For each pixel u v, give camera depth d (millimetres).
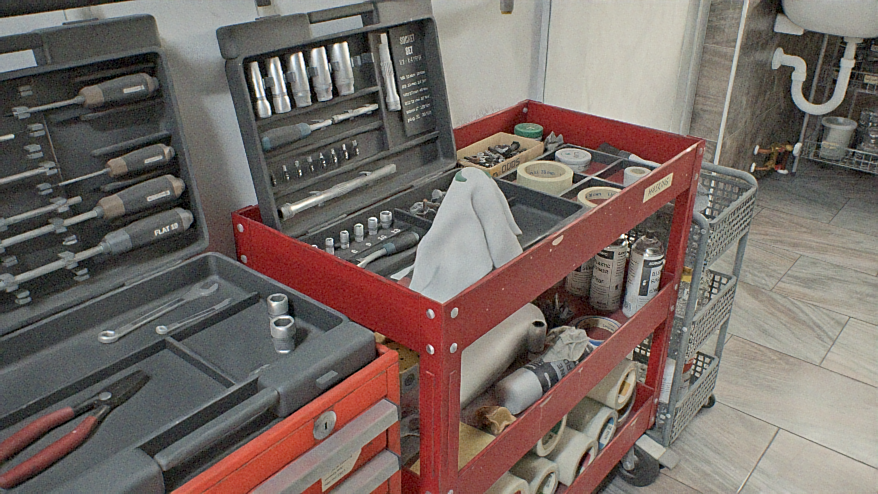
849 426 1951
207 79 1051
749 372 2151
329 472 847
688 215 1474
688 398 1935
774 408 2011
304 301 927
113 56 891
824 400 2043
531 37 1652
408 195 1293
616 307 1589
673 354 1688
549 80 1717
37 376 840
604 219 1177
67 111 894
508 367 1408
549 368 1308
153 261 991
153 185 961
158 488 678
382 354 886
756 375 2139
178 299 979
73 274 923
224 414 733
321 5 1169
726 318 1841
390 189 1280
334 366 822
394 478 960
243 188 1158
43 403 787
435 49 1328
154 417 782
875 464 1829
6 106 835
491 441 1112
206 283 1021
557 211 1282
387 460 904
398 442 942
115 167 925
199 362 845
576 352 1323
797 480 1779
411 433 1210
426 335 924
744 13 2634
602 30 2172
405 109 1317
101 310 923
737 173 1721
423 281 998
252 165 1086
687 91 2795
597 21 2134
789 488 1756
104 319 930
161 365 861
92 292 918
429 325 914
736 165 3098
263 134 1083
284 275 1081
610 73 2292
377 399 878
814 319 2403
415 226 1251
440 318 897
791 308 2460
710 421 1961
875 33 2658
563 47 1770
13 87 838
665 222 1685
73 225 913
